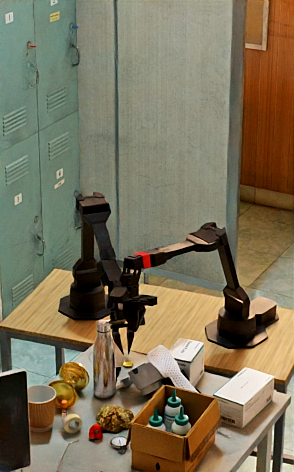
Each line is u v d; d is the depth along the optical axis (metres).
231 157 5.417
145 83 5.496
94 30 5.521
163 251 3.703
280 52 6.564
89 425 3.586
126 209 5.815
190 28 5.278
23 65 5.188
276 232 6.638
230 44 5.213
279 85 6.641
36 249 5.597
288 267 6.247
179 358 3.715
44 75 5.352
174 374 3.662
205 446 3.438
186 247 3.788
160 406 3.505
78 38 5.580
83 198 4.046
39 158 5.460
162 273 5.851
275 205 6.939
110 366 3.665
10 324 4.173
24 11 5.109
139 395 3.735
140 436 3.324
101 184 5.832
